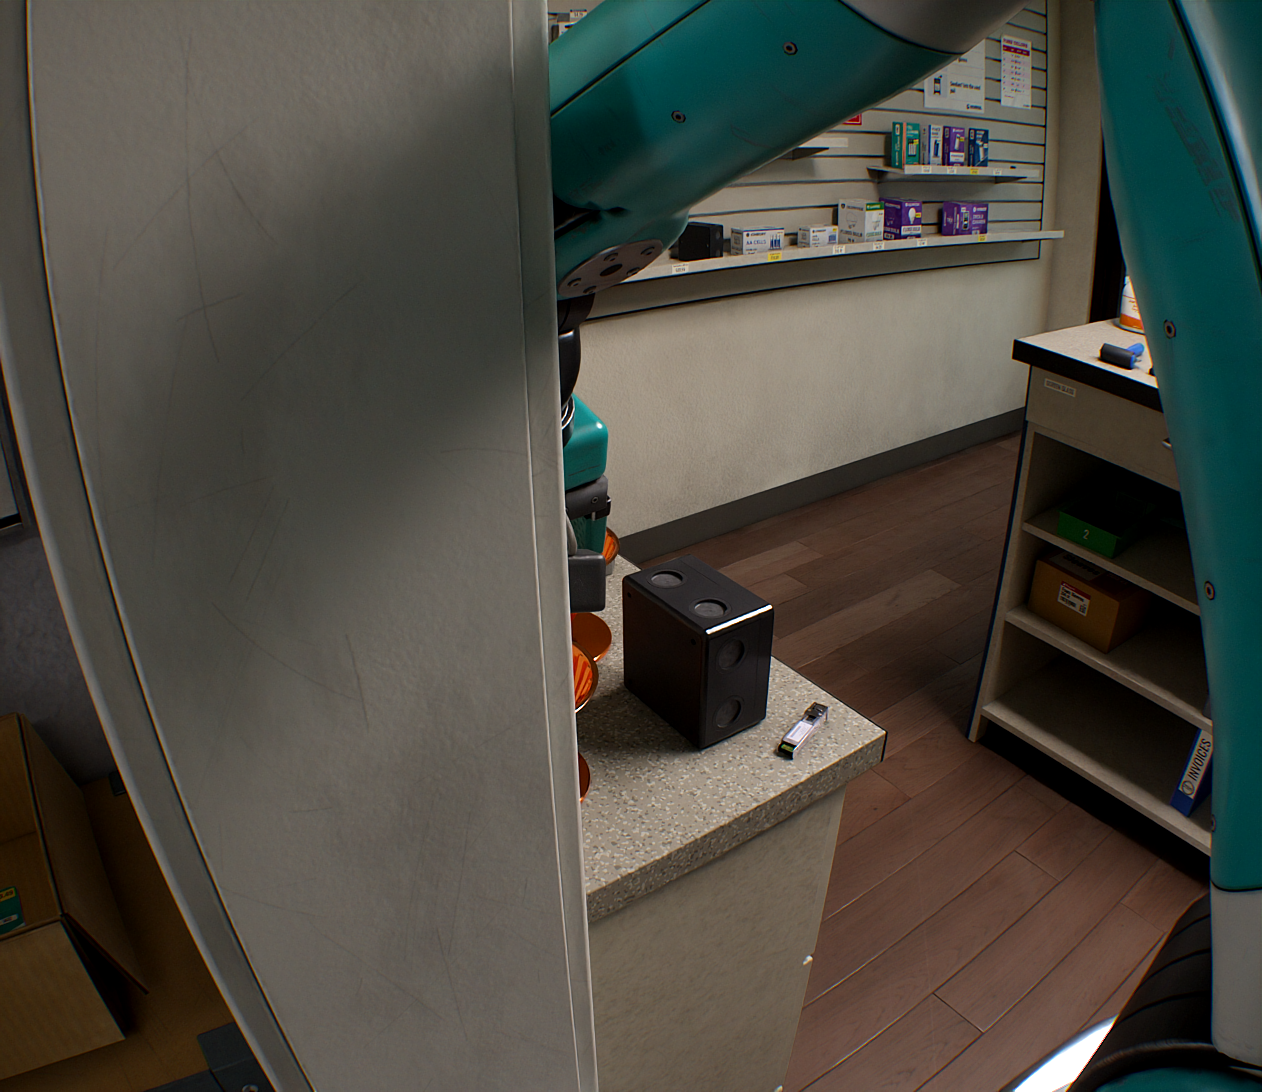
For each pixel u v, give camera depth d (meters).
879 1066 1.317
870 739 0.681
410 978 0.326
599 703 0.732
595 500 0.492
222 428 0.216
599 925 0.597
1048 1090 0.321
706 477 2.846
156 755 0.243
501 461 0.267
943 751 2.016
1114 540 1.618
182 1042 0.440
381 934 0.309
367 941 0.307
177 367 0.204
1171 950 0.246
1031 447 1.703
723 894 0.667
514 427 0.265
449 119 0.218
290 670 0.252
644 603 0.685
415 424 0.247
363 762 0.278
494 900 0.335
